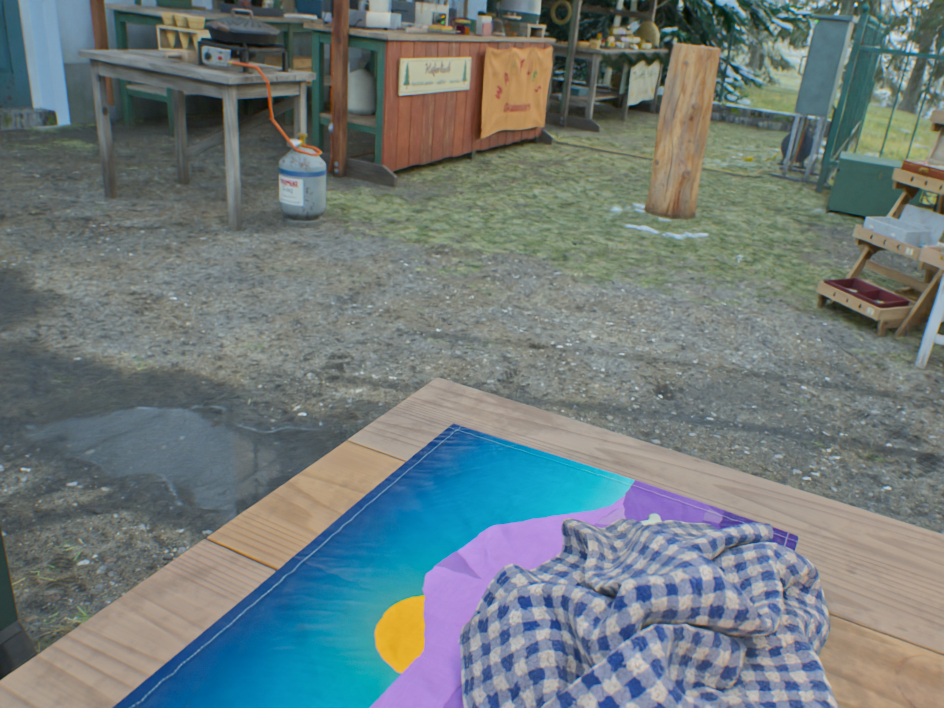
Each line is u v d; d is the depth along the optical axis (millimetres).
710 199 5748
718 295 3724
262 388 2413
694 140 4895
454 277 3552
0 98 5401
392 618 545
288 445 2136
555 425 824
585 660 464
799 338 3313
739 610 450
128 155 5042
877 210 5602
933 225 3544
